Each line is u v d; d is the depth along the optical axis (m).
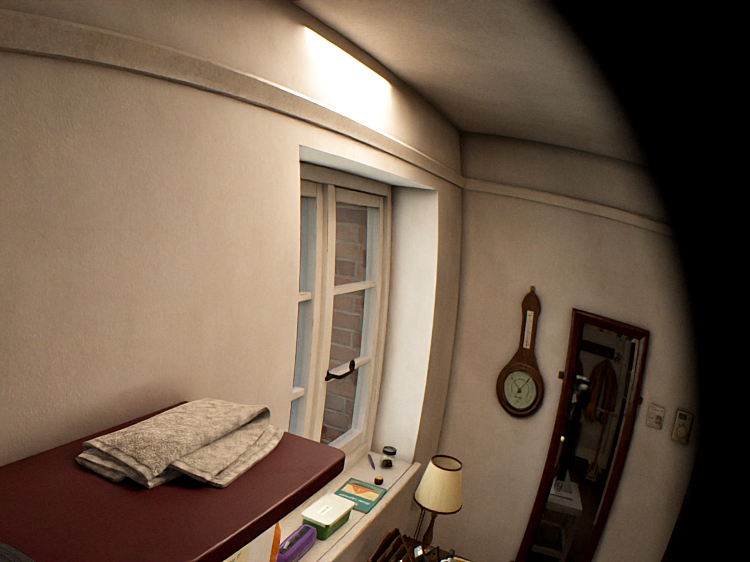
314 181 1.340
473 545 2.118
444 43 0.834
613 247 1.327
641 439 1.359
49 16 0.553
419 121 1.370
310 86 0.918
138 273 0.736
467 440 2.084
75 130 0.619
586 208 1.377
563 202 1.458
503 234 1.740
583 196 1.380
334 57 0.964
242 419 0.681
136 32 0.634
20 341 0.646
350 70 1.019
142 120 0.678
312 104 0.889
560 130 1.174
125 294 0.730
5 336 0.632
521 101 1.048
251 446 0.676
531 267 1.674
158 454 0.617
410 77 1.182
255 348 0.955
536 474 1.820
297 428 1.621
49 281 0.651
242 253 0.872
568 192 1.433
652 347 1.261
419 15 0.728
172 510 0.559
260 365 0.978
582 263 1.471
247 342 0.935
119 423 0.780
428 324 1.742
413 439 1.883
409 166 1.339
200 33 0.705
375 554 1.669
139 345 0.769
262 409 0.698
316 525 1.510
